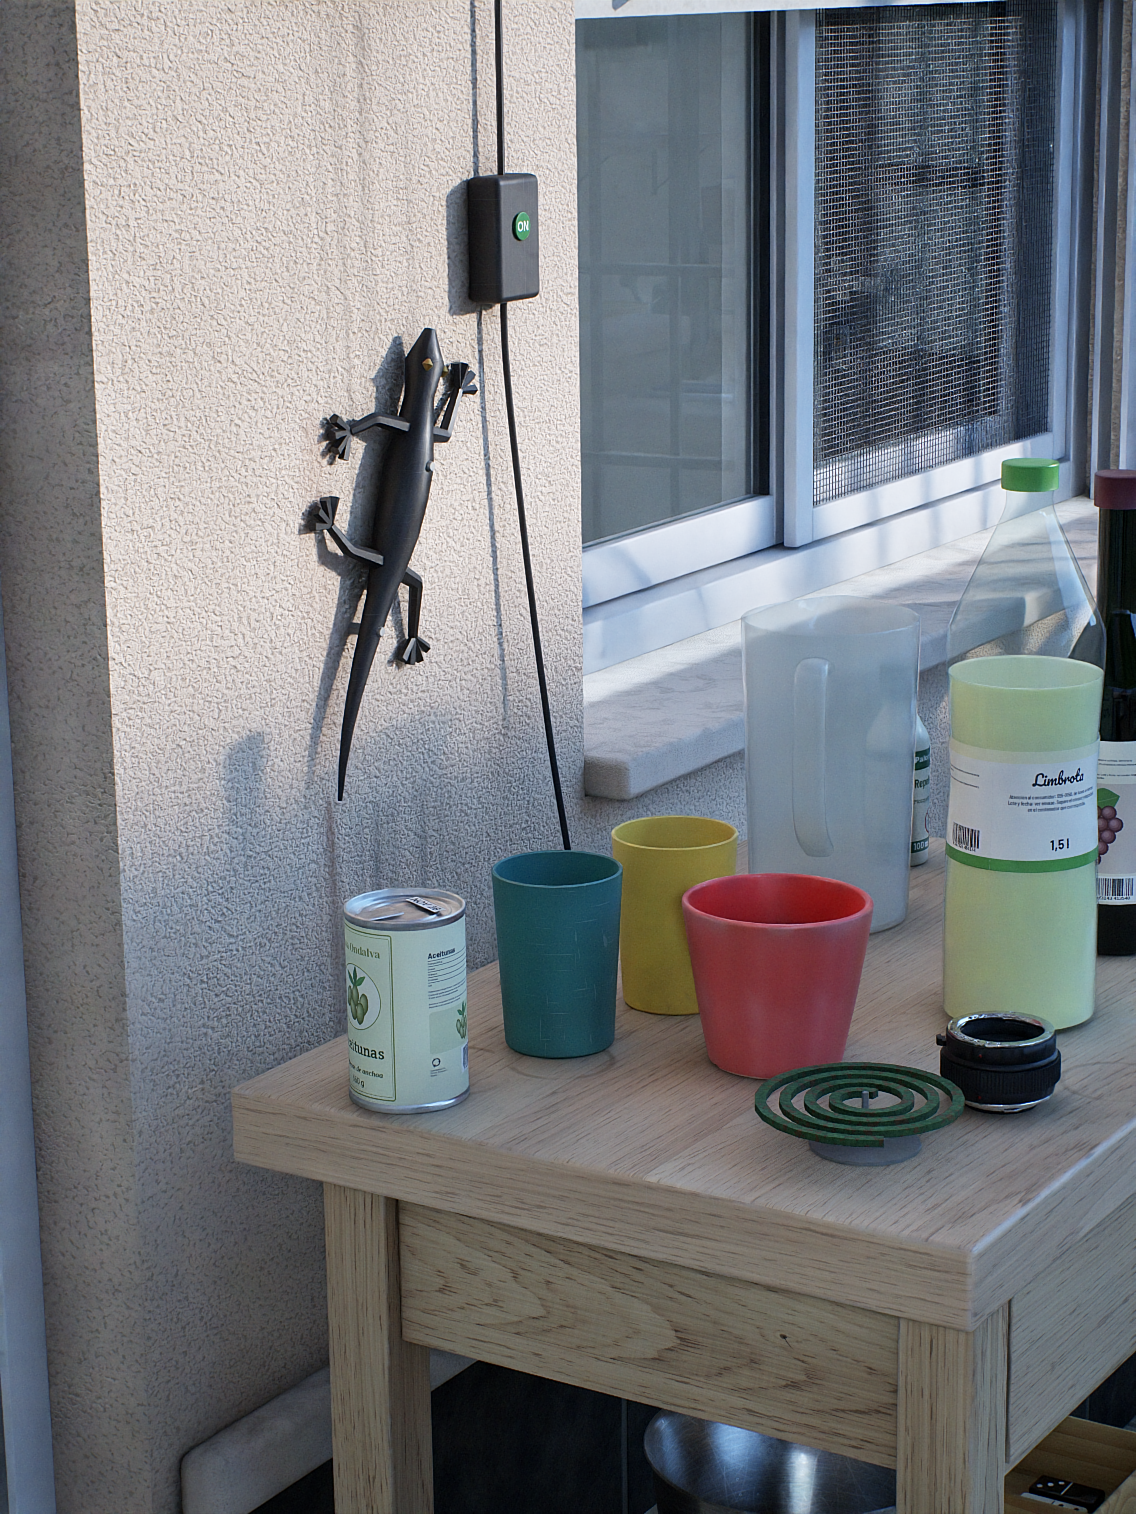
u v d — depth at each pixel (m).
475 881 2.116
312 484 1.908
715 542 2.673
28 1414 1.907
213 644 1.845
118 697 1.777
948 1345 1.619
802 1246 1.590
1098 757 1.953
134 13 1.719
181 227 1.774
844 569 2.821
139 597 1.782
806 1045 1.764
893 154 2.832
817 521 2.779
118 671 1.775
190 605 1.822
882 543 2.879
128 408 1.755
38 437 1.759
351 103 1.895
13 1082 1.858
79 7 1.681
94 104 1.700
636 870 1.866
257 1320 1.964
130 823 1.800
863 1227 1.570
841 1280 1.582
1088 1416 3.199
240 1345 1.952
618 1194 1.645
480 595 2.079
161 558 1.795
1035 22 3.054
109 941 1.813
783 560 2.720
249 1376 1.964
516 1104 1.743
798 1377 1.690
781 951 1.738
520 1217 1.683
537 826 2.175
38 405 1.753
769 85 2.667
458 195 2.002
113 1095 1.838
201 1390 1.923
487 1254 1.786
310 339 1.889
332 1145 1.743
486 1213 1.695
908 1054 1.813
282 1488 1.951
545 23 2.063
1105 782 1.956
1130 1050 1.815
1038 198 3.183
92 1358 1.895
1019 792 1.806
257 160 1.825
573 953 1.795
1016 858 1.814
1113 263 3.191
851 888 1.807
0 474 1.780
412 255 1.968
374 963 1.713
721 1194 1.613
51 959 1.841
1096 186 3.190
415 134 1.955
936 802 2.727
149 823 1.814
